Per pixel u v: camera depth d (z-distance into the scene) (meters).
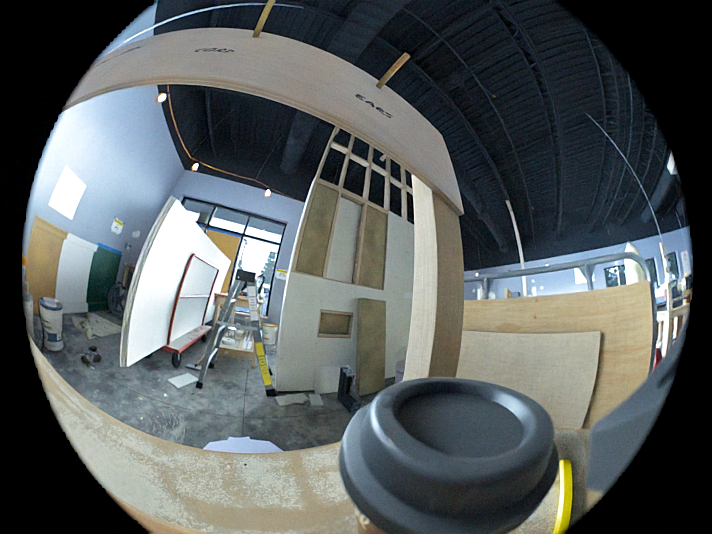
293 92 0.095
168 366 0.777
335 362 1.590
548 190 2.495
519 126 1.529
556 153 1.465
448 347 0.181
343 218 2.023
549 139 1.312
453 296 0.198
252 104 1.930
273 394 1.123
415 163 0.176
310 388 1.391
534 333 0.396
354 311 1.807
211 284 1.921
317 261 1.675
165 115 0.780
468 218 5.194
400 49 1.027
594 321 0.179
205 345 1.623
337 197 1.920
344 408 1.163
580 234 2.735
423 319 0.183
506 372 0.424
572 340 0.238
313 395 1.295
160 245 0.615
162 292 0.736
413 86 1.652
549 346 0.315
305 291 1.545
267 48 0.076
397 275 2.245
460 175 2.607
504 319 0.534
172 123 1.049
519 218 4.230
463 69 1.052
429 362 0.158
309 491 0.051
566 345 0.254
